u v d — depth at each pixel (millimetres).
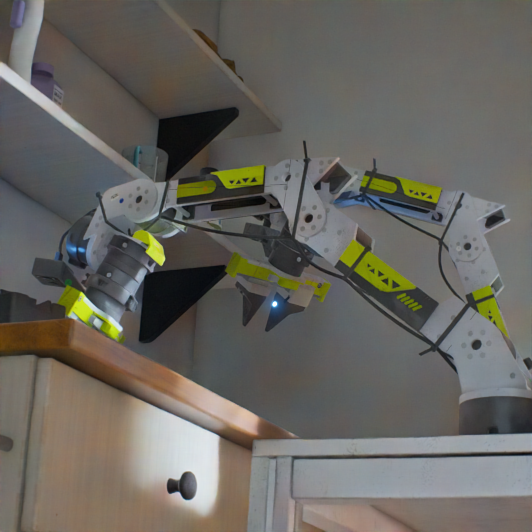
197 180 1509
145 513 1325
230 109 2316
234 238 2485
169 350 2353
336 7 2555
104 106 2200
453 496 1044
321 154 2459
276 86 2557
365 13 2520
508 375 1249
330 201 1481
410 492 1059
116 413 1288
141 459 1327
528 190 2246
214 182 1495
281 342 2368
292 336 2362
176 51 2122
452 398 2186
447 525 1507
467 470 1047
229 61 2269
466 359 1276
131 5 1981
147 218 1532
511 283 2205
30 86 1622
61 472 1184
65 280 1556
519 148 2279
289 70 2556
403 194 1771
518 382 1242
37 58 2011
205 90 2258
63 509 1181
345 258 1380
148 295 2265
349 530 1292
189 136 2337
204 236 2087
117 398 1292
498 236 2244
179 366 2385
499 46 2363
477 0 2416
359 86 2471
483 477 1040
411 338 2256
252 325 2406
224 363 2407
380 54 2473
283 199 1442
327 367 2310
